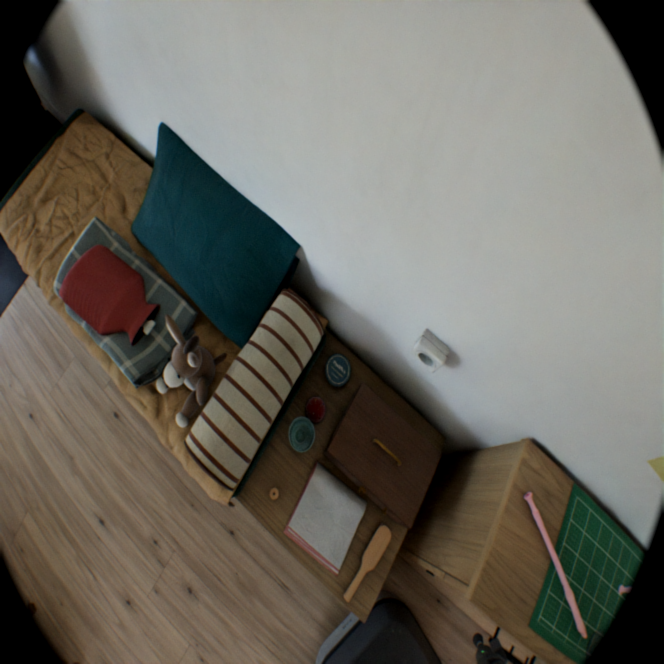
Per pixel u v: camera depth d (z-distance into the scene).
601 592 0.676
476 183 0.462
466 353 0.752
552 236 0.431
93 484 1.358
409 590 1.365
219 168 0.951
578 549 0.703
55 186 1.130
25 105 1.195
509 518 0.716
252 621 1.281
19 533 1.251
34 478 1.329
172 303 1.010
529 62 0.319
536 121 0.353
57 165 1.158
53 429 1.398
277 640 1.270
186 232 0.962
